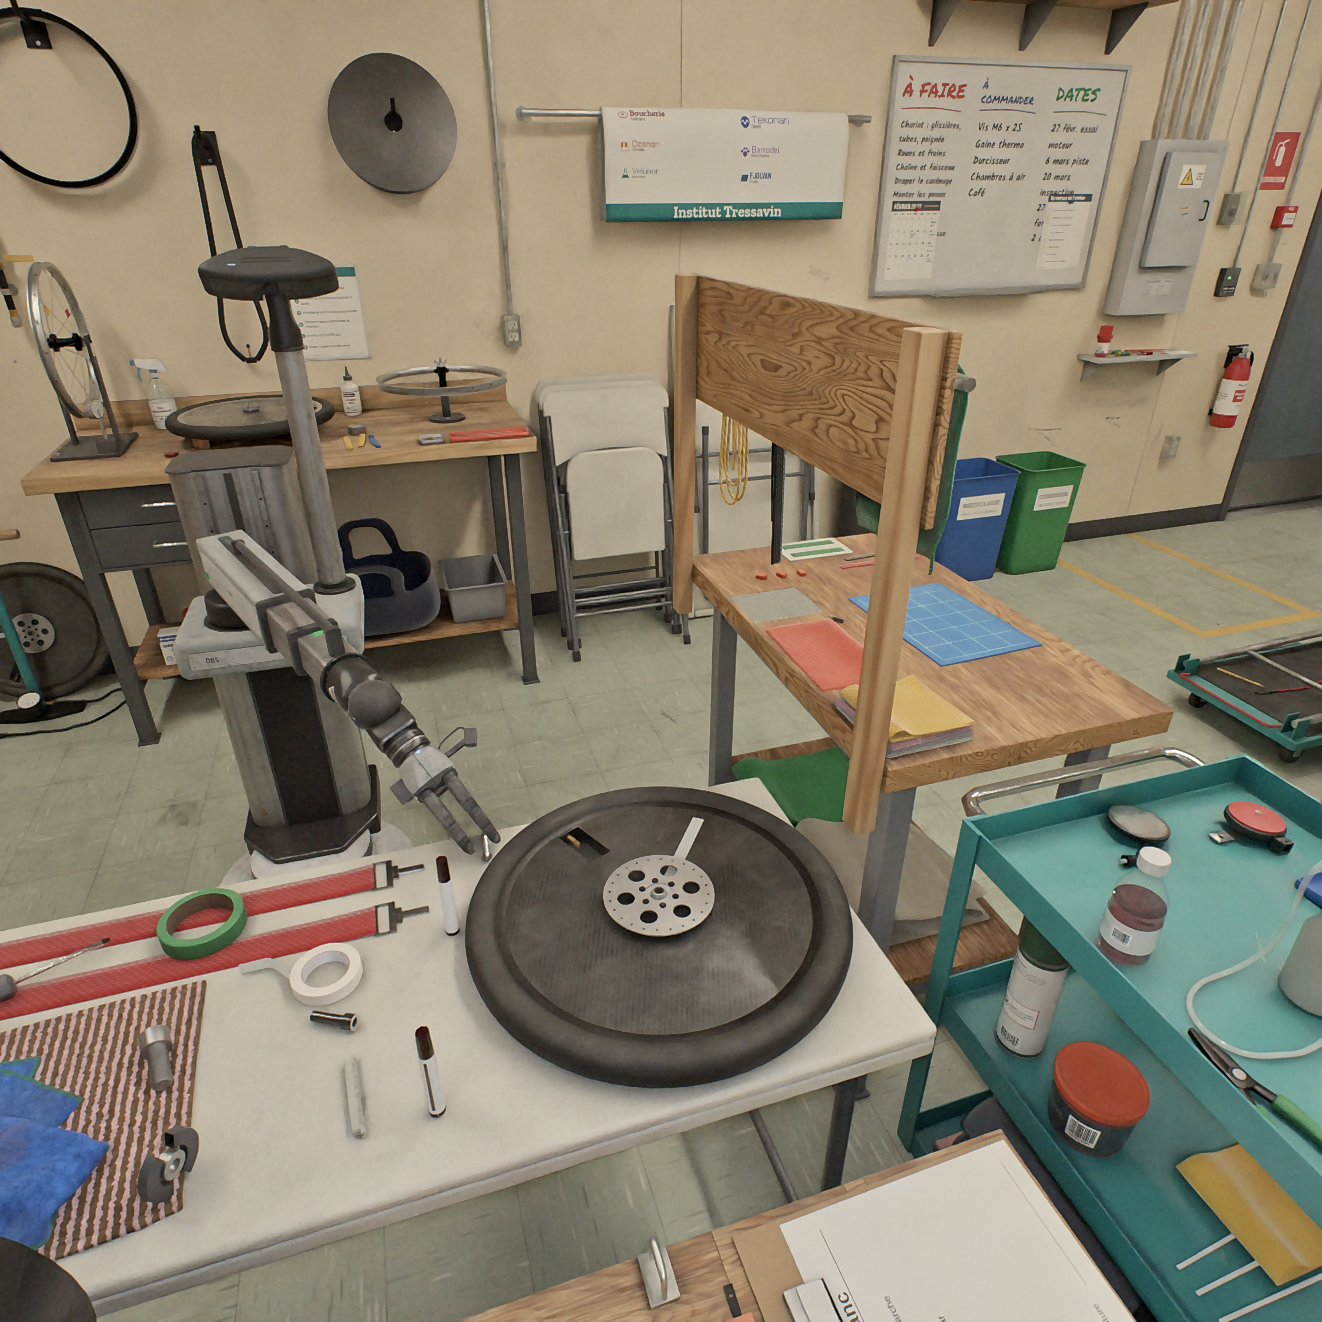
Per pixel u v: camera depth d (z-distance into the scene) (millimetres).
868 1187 917
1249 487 4690
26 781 2596
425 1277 1400
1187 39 3353
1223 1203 997
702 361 1666
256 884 1161
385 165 2650
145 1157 827
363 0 2530
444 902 1051
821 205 3109
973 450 3914
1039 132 3324
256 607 1437
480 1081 901
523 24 2675
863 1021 964
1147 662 3219
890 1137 1604
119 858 2291
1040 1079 1162
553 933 1037
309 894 1142
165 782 2588
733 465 1722
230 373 2860
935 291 3483
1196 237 3628
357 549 3254
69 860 2285
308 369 2926
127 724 2874
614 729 2833
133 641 3153
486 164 2815
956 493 3628
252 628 1522
